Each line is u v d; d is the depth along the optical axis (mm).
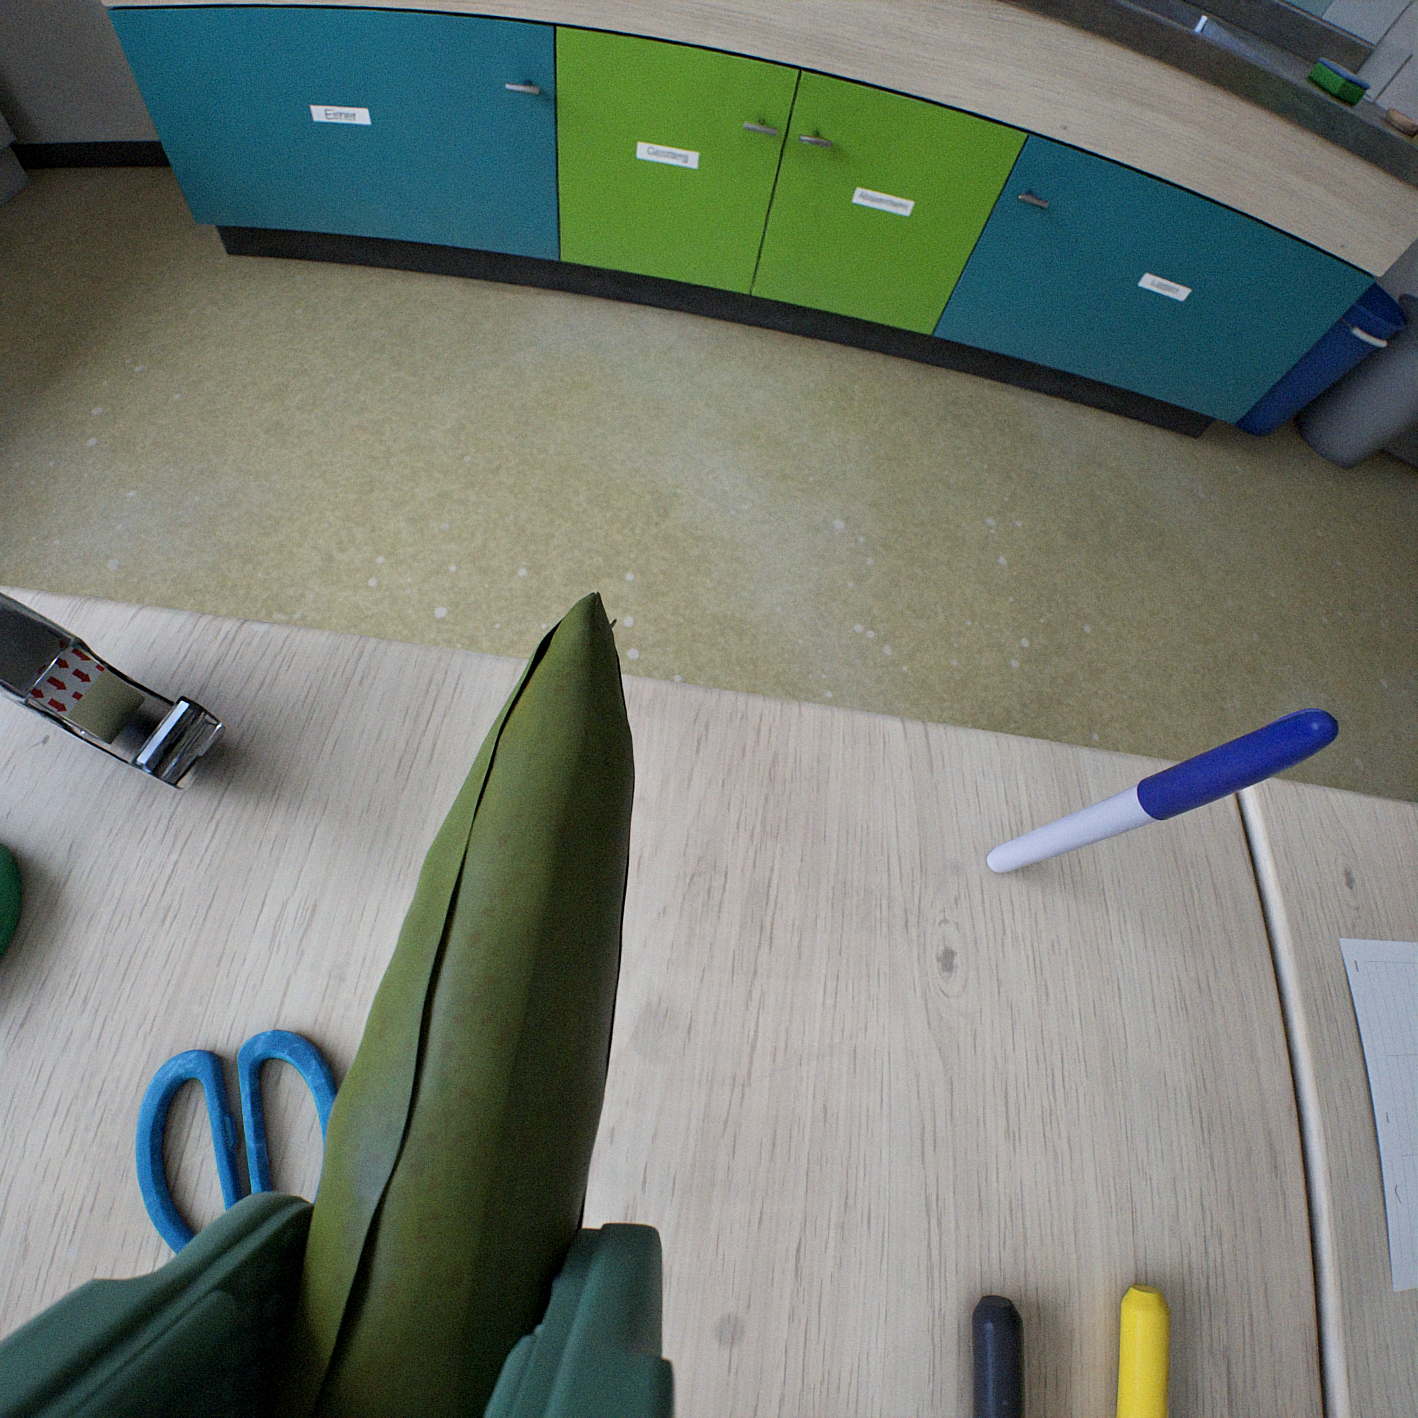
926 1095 206
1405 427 1359
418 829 221
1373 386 1336
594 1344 54
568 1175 72
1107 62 788
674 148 996
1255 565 1268
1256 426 1472
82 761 212
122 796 210
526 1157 68
